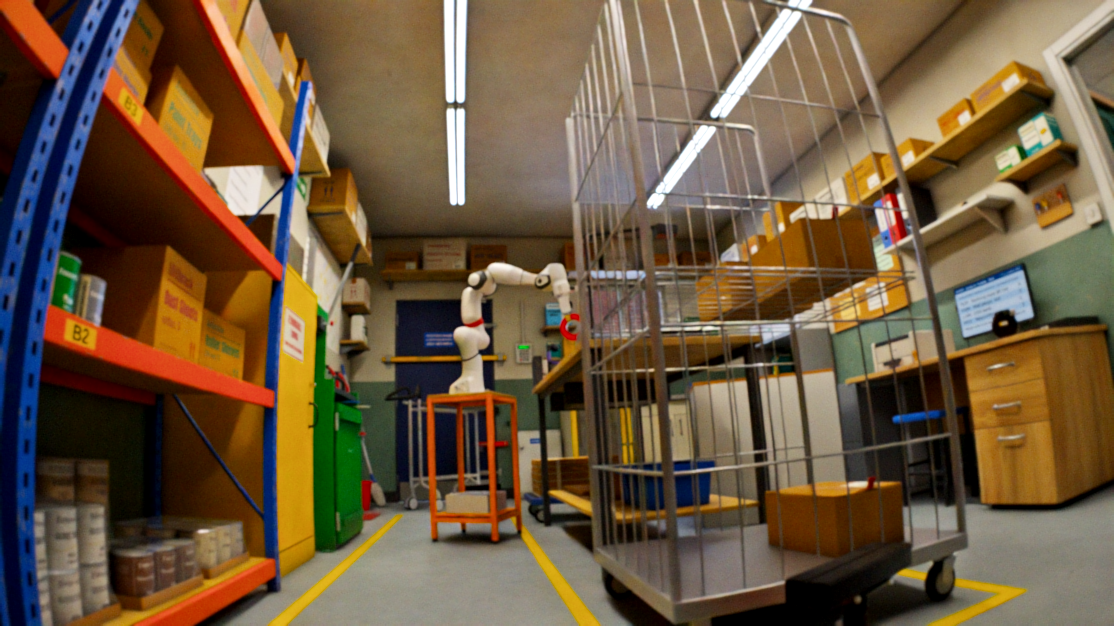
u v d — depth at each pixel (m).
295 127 2.027
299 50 2.848
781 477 2.673
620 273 5.777
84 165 1.036
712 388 2.861
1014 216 2.382
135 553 0.973
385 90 3.325
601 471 1.849
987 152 2.527
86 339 0.757
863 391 2.972
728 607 0.961
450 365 5.447
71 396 1.224
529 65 3.210
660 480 2.012
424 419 5.263
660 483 2.010
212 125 1.655
